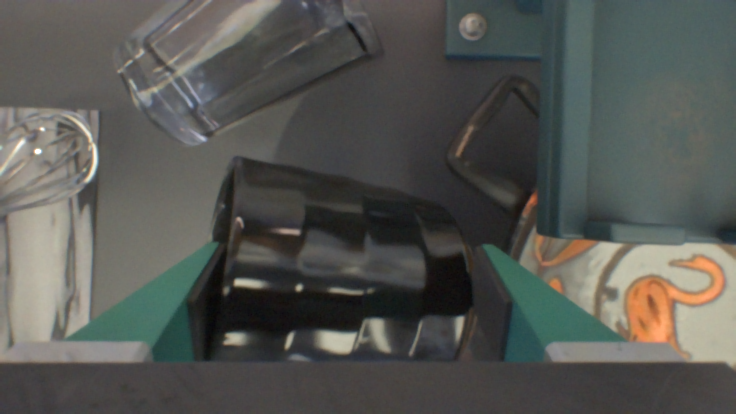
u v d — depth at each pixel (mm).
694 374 74
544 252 223
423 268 142
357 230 138
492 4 237
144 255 248
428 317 141
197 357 121
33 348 90
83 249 248
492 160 244
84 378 70
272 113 247
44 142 249
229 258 121
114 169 249
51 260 248
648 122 135
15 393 67
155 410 65
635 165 135
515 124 244
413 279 140
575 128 127
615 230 111
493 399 68
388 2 247
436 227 155
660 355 93
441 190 244
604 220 135
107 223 249
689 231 134
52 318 247
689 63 135
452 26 237
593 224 121
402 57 246
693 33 135
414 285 140
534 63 244
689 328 225
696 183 134
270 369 73
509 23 237
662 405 68
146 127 249
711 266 225
